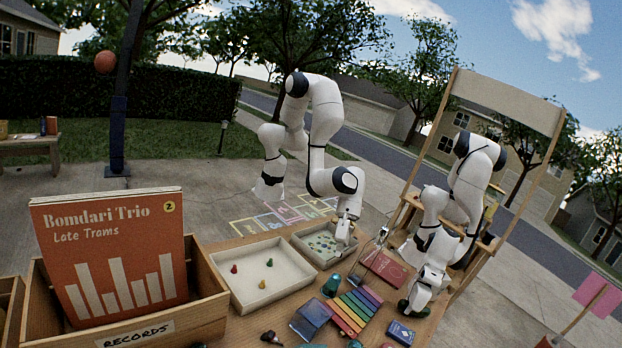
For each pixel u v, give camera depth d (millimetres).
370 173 5555
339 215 776
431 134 1642
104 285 342
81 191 1601
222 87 5168
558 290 2650
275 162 1100
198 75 4523
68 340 182
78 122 2895
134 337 276
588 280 936
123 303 380
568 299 2404
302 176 3848
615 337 1454
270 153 1084
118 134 1919
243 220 2202
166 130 3883
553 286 2757
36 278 227
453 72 1443
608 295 781
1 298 201
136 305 405
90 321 320
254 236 882
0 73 1571
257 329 525
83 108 3143
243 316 548
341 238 669
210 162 3203
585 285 950
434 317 720
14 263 708
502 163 632
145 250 401
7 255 706
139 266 397
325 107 721
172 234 440
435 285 601
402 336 594
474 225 653
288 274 748
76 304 295
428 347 1347
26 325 151
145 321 282
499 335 1522
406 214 2272
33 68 2000
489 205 1532
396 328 621
